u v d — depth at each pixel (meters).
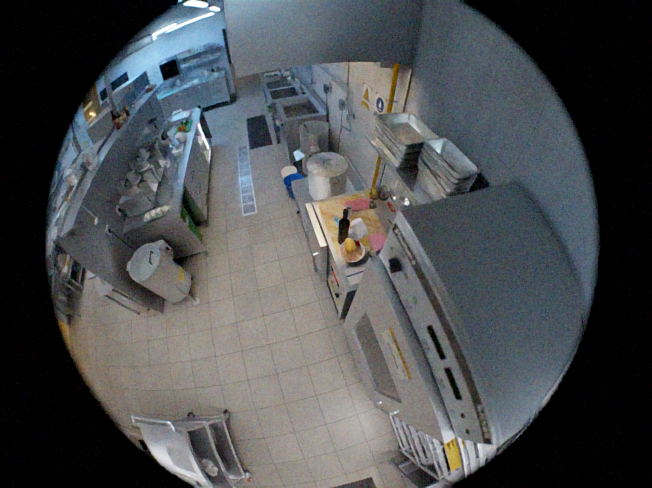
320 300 2.254
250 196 3.065
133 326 2.007
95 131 1.645
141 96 2.133
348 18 0.725
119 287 1.507
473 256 0.493
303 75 3.308
